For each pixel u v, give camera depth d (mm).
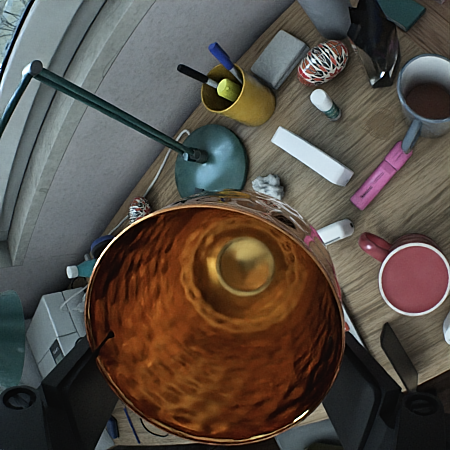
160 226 131
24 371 818
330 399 86
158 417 77
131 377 87
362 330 376
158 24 359
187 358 129
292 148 358
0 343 220
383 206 360
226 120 504
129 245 102
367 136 368
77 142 466
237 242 184
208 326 165
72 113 409
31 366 852
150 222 108
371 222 370
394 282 271
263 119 447
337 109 369
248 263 182
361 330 377
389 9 417
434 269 246
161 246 148
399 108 339
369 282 372
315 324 130
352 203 385
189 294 172
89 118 439
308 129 418
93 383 72
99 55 351
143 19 339
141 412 75
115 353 87
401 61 330
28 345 897
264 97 414
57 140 434
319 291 143
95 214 688
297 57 406
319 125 408
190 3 353
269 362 131
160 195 608
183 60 444
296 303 162
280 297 173
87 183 574
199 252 180
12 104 227
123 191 676
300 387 88
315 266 152
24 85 232
